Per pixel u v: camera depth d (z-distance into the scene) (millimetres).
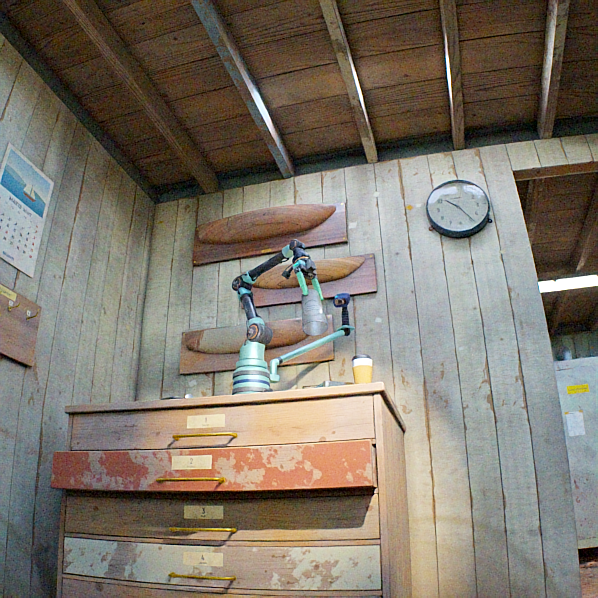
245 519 1544
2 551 1610
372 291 2463
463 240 2452
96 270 2424
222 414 1691
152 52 2184
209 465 1544
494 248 2394
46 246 2089
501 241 2397
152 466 1591
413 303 2405
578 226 3535
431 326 2342
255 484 1486
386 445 1583
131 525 1629
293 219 2643
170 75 2318
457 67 2139
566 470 1958
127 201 2756
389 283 2473
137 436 1744
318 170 2885
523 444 2046
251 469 1506
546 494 1946
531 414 2081
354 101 2346
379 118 2615
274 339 2452
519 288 2292
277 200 2824
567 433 4341
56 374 2062
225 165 2949
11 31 1946
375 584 1377
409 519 2062
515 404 2115
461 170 2594
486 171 2554
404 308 2408
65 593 1595
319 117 2610
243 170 2977
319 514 1493
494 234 2420
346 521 1466
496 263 2365
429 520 2039
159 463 1589
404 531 1851
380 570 1388
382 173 2712
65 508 1716
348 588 1391
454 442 2129
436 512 2043
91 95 2396
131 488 1582
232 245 2771
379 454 1513
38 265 2030
